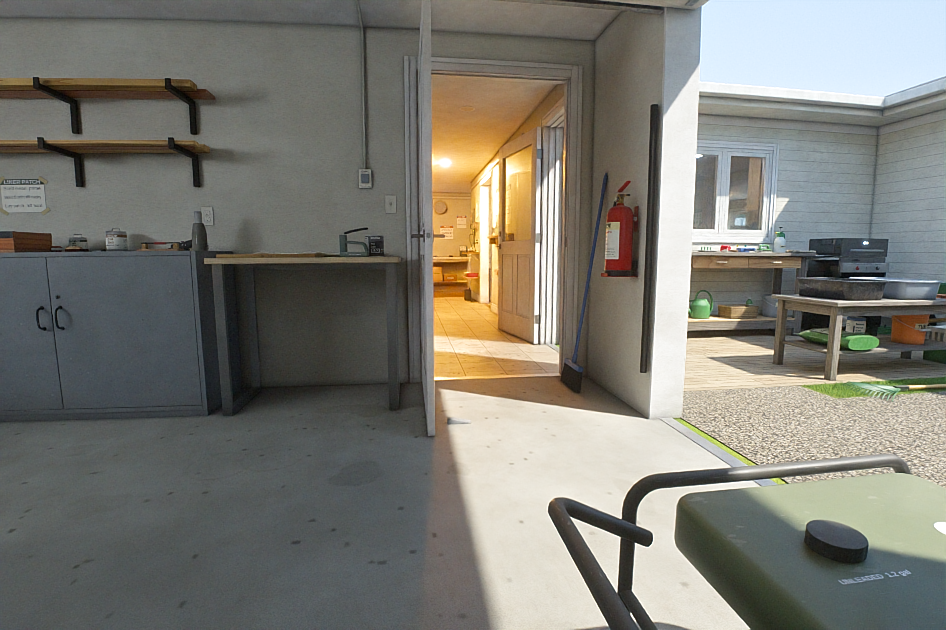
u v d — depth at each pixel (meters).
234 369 2.973
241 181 2.954
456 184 9.773
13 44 2.673
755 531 0.636
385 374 3.238
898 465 0.840
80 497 1.674
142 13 2.684
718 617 1.124
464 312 7.166
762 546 0.603
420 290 3.233
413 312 3.197
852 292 3.228
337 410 2.675
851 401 2.786
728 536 0.627
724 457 2.028
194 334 2.496
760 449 2.113
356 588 1.237
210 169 2.920
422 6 2.041
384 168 3.062
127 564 1.311
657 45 2.349
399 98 3.017
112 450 2.093
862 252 4.889
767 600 0.532
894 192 5.244
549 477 1.869
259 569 1.307
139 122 2.828
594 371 3.283
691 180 2.381
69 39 2.713
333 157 3.010
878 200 5.442
